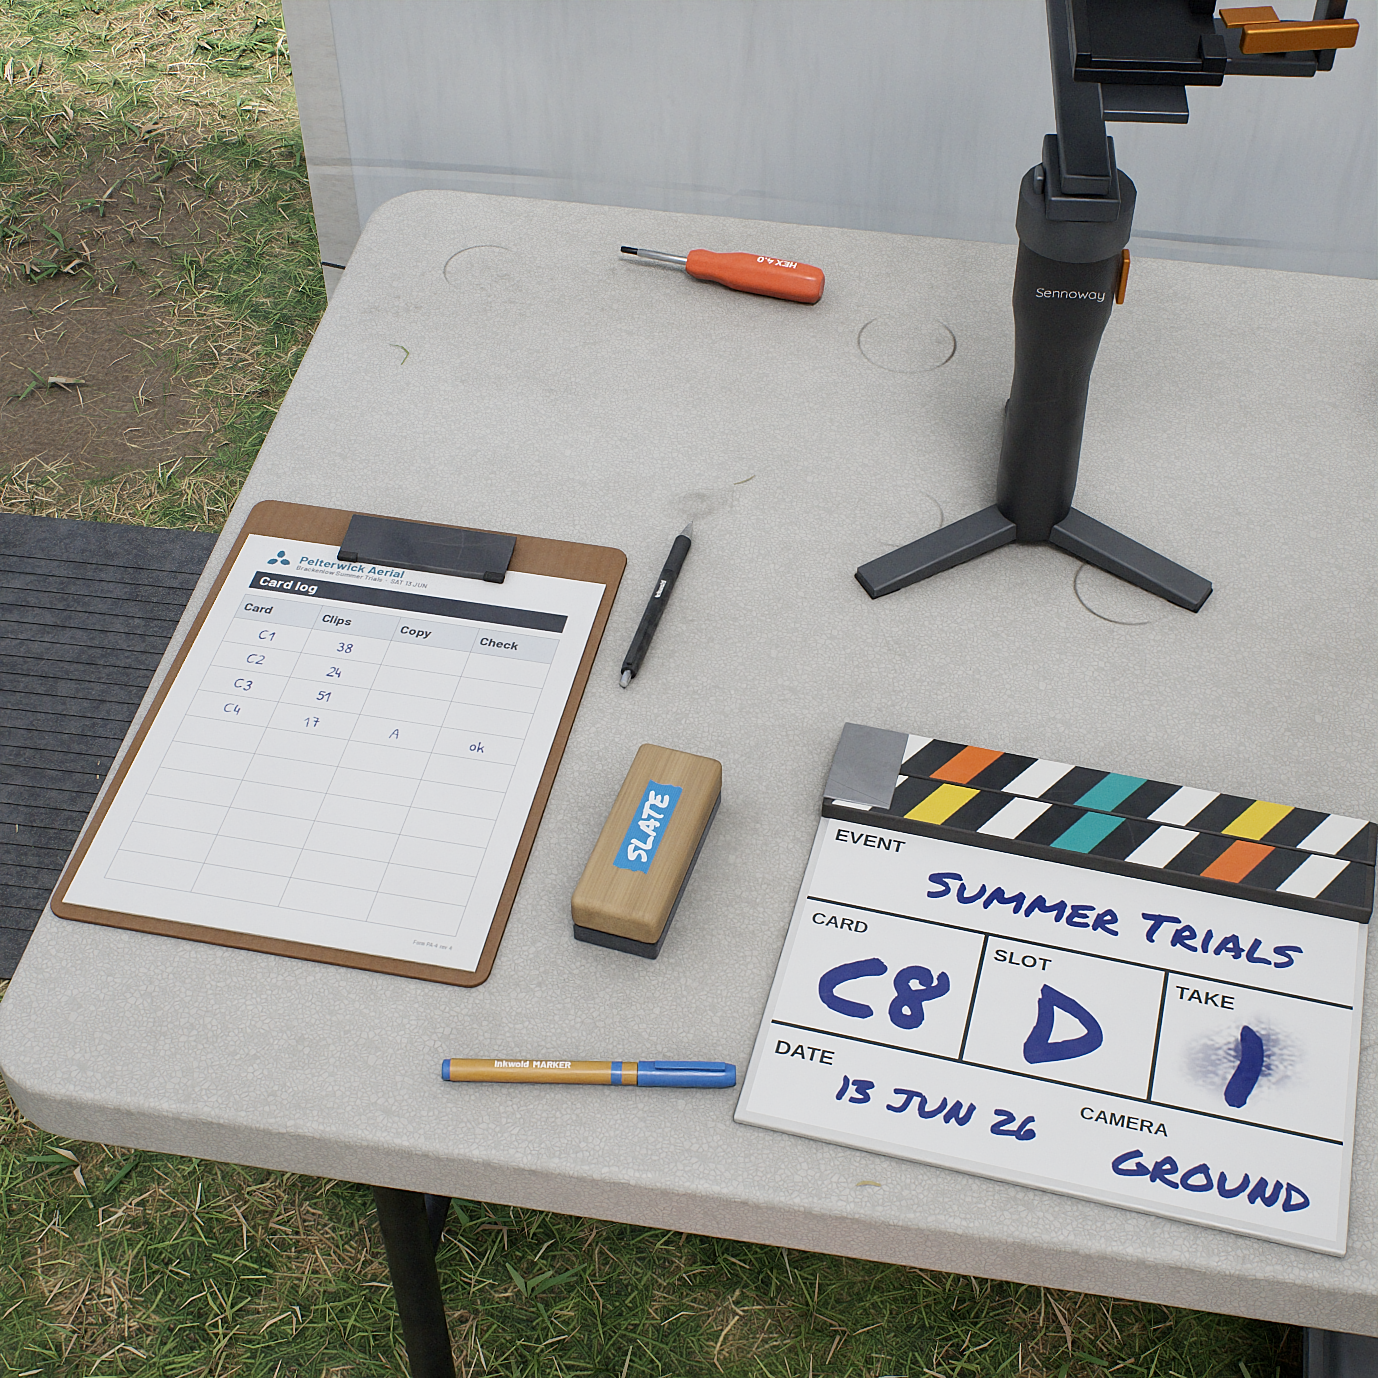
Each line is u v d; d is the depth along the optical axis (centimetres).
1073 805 114.0
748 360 141.7
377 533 129.2
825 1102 103.0
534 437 136.6
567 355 142.2
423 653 123.3
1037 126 154.2
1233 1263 97.9
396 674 122.2
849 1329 175.6
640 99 158.2
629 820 111.0
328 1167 104.7
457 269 148.6
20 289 270.1
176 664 122.9
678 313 145.1
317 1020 106.9
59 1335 175.5
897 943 109.2
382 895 111.5
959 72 152.2
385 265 148.9
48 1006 107.5
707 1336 175.2
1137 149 154.2
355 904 111.2
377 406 138.7
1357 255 157.4
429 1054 105.5
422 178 166.1
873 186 160.1
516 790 116.3
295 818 115.1
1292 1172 100.3
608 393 139.5
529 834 114.4
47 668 225.3
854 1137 101.7
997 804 113.9
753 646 124.1
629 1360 173.9
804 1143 102.1
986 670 122.8
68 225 279.3
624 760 118.3
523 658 122.9
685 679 122.4
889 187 159.9
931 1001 106.9
